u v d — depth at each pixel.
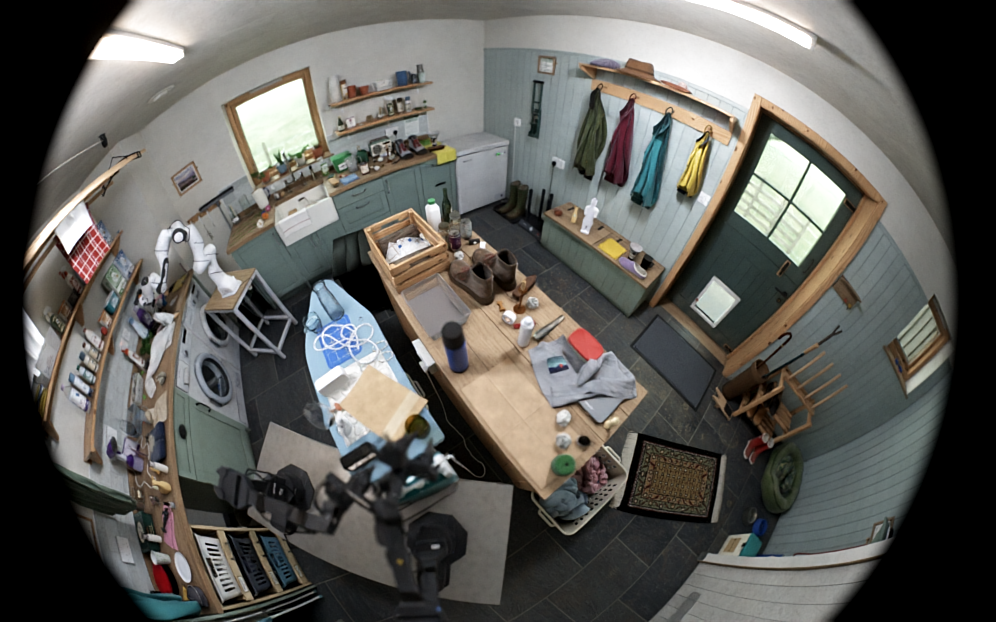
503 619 0.802
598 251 2.120
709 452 1.401
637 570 0.943
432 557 0.488
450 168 2.576
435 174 2.525
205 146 1.133
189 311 1.215
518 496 1.367
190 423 0.779
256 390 1.658
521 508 1.316
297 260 2.093
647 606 0.724
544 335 1.096
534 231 2.892
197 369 1.077
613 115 1.679
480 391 0.948
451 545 0.579
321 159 2.028
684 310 2.256
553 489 0.724
